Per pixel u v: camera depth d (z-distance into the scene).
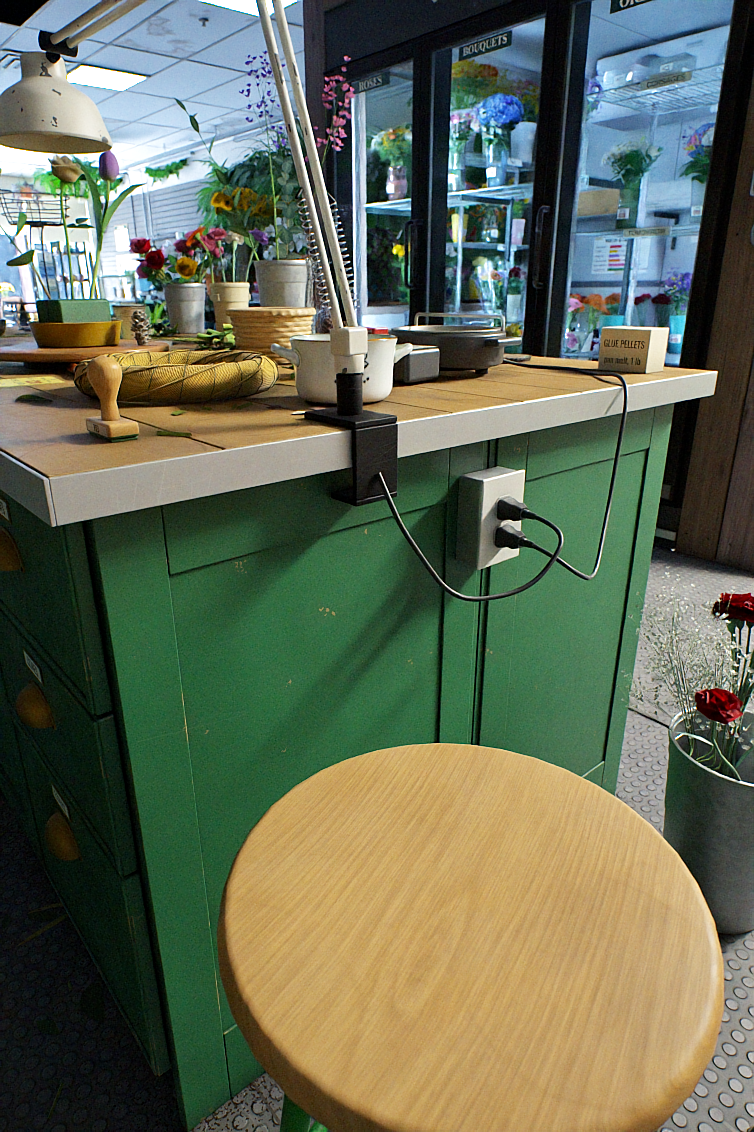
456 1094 0.354
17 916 1.252
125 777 0.737
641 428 1.172
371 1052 0.374
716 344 2.630
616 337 1.189
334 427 0.734
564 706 1.277
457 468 0.906
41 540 0.690
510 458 0.971
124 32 5.065
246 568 0.742
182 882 0.801
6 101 0.938
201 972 0.861
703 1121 0.939
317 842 0.518
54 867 1.124
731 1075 0.994
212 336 1.644
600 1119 0.342
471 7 3.065
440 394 0.957
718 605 1.190
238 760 0.810
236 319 1.308
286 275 1.761
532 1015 0.395
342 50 3.702
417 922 0.453
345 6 3.613
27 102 0.930
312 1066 0.366
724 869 1.154
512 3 2.924
